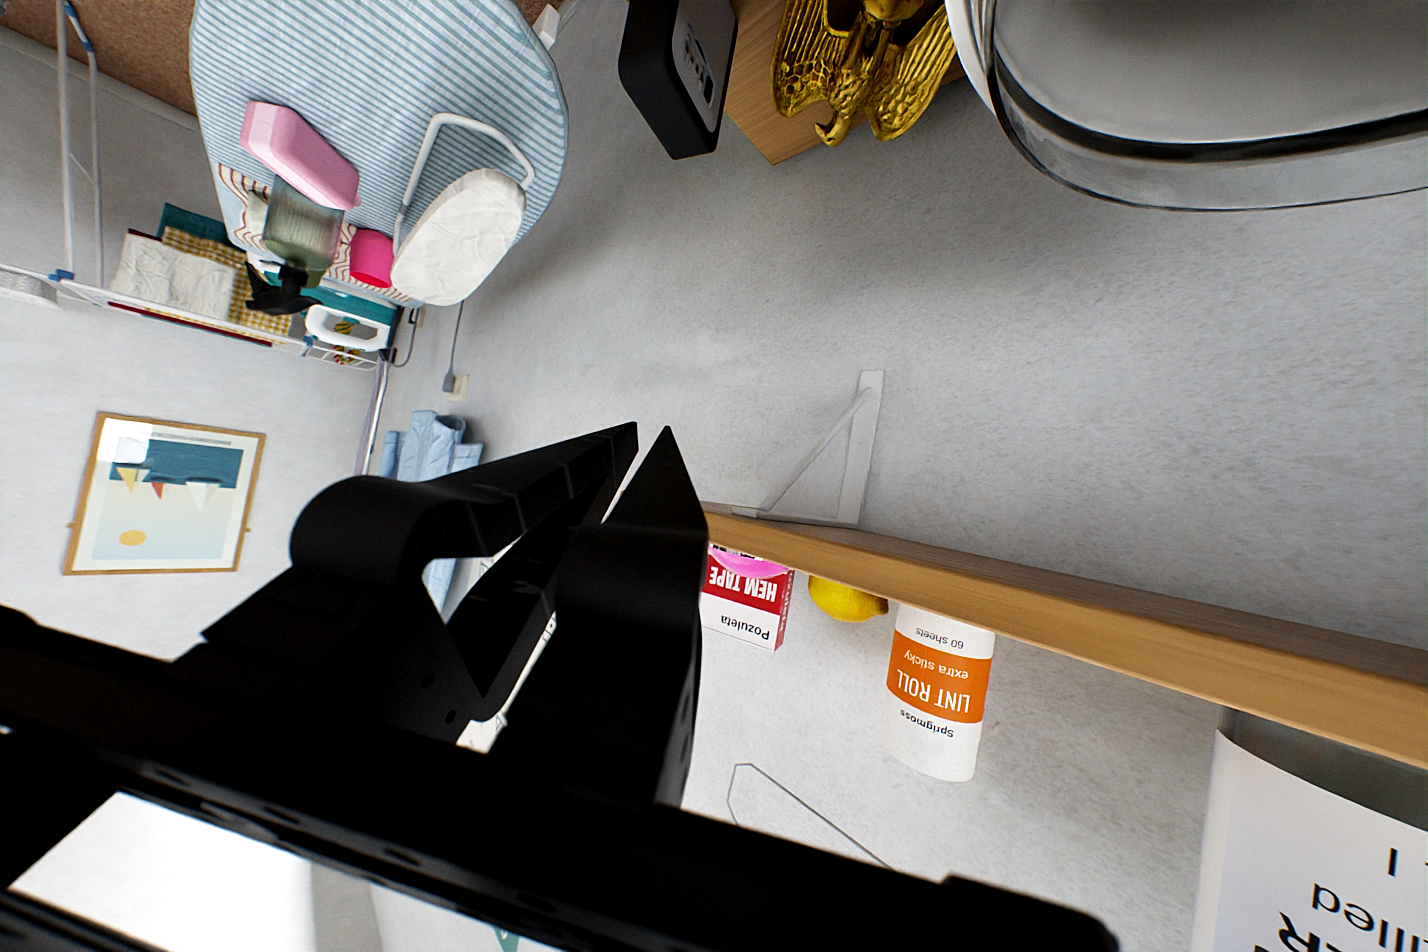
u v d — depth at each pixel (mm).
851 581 207
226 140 569
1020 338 333
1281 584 233
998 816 299
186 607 2063
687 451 573
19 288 1414
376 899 1140
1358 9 174
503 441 1015
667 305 652
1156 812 251
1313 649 133
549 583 100
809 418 452
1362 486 221
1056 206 330
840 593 322
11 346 1678
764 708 436
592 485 115
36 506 1752
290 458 2267
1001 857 295
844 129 397
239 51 419
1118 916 255
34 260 1695
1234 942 160
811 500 435
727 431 529
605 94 917
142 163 1850
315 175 519
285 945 1029
